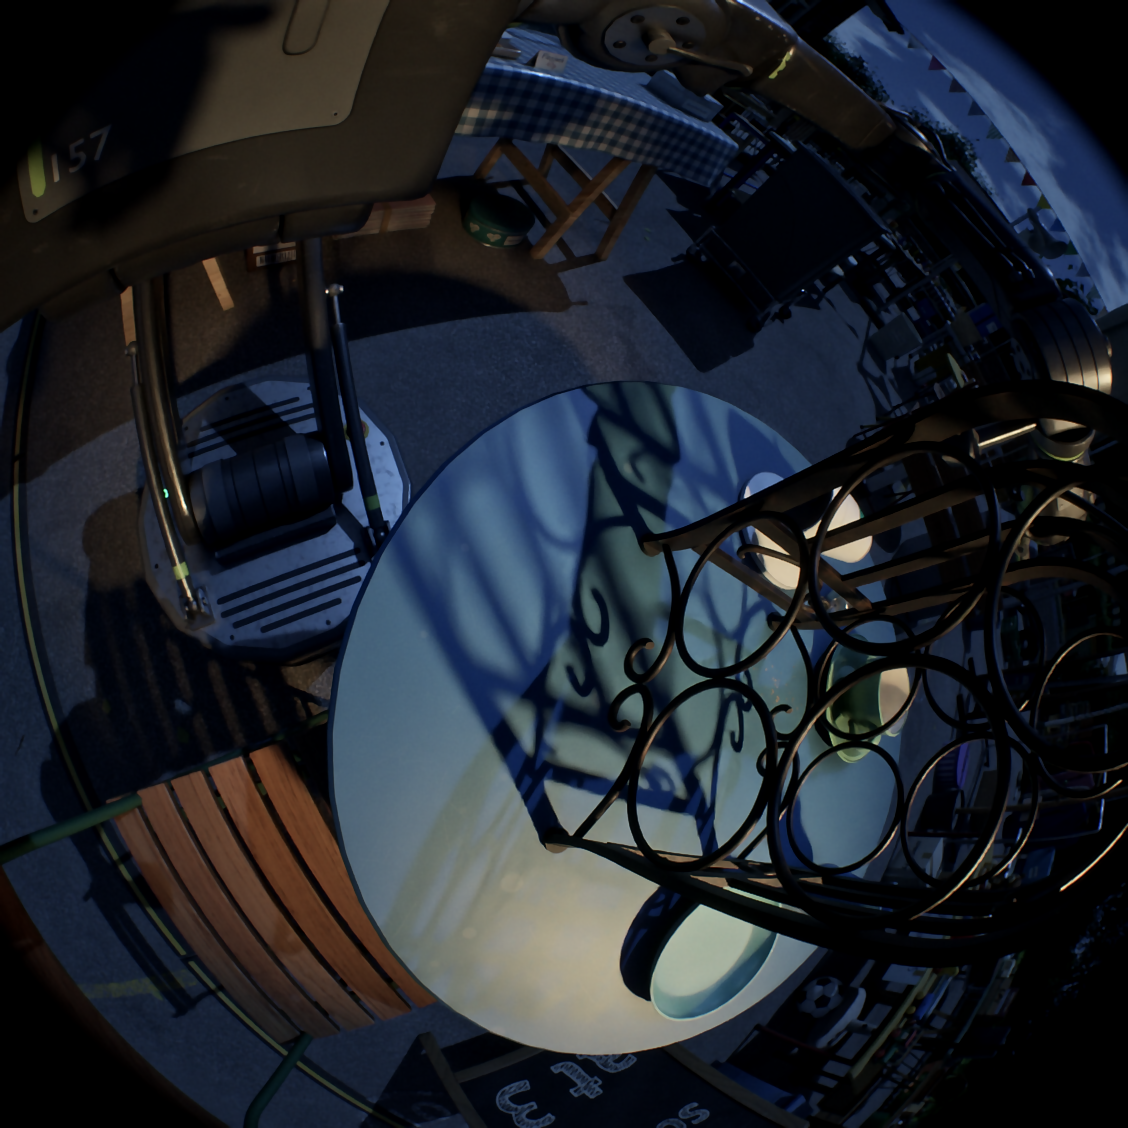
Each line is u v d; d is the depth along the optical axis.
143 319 0.355
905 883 1.347
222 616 0.569
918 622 2.037
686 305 1.724
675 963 0.257
